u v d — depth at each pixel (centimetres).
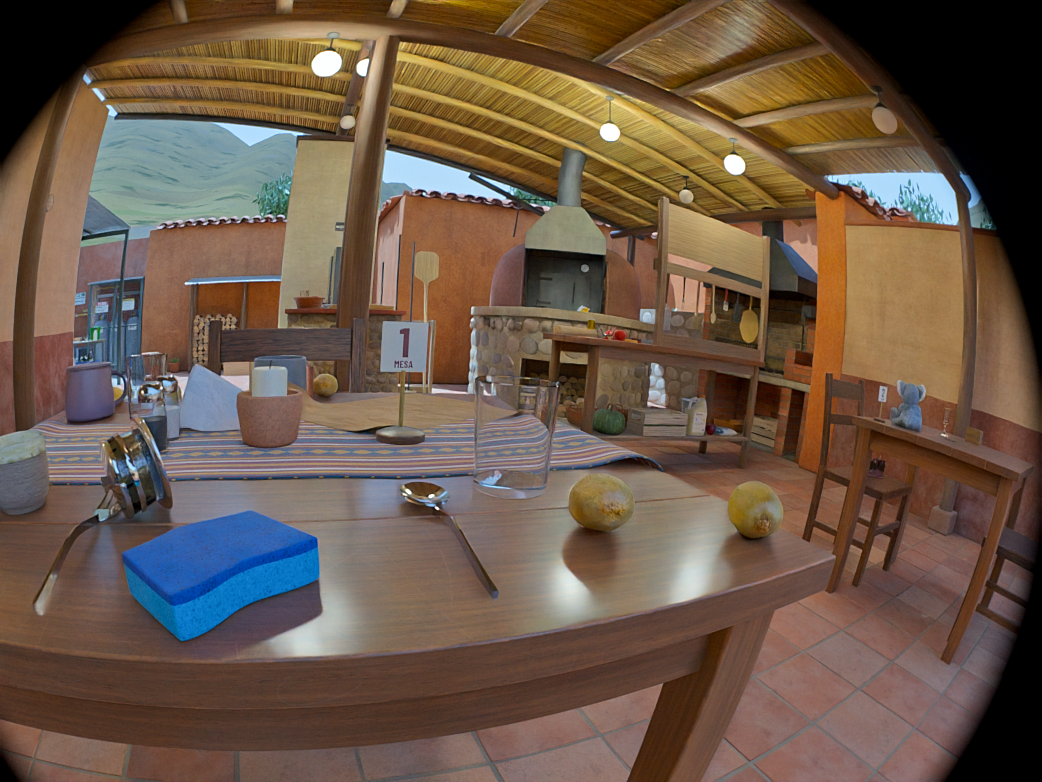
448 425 74.5
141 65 296.2
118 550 27.7
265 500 40.1
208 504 37.8
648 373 589.5
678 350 330.7
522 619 26.3
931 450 131.3
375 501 42.2
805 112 216.3
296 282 532.2
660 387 724.0
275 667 20.8
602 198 609.7
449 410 86.9
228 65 318.8
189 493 39.6
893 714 97.5
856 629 147.4
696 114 257.0
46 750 66.9
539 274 528.4
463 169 600.6
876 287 303.4
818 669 127.6
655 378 735.1
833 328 355.7
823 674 124.6
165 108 424.4
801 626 154.4
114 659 17.9
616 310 549.3
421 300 722.9
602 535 38.3
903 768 74.9
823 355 370.5
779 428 442.5
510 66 326.7
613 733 110.4
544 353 505.0
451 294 735.0
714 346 341.5
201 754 87.3
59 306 406.2
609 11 177.9
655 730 43.7
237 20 156.7
